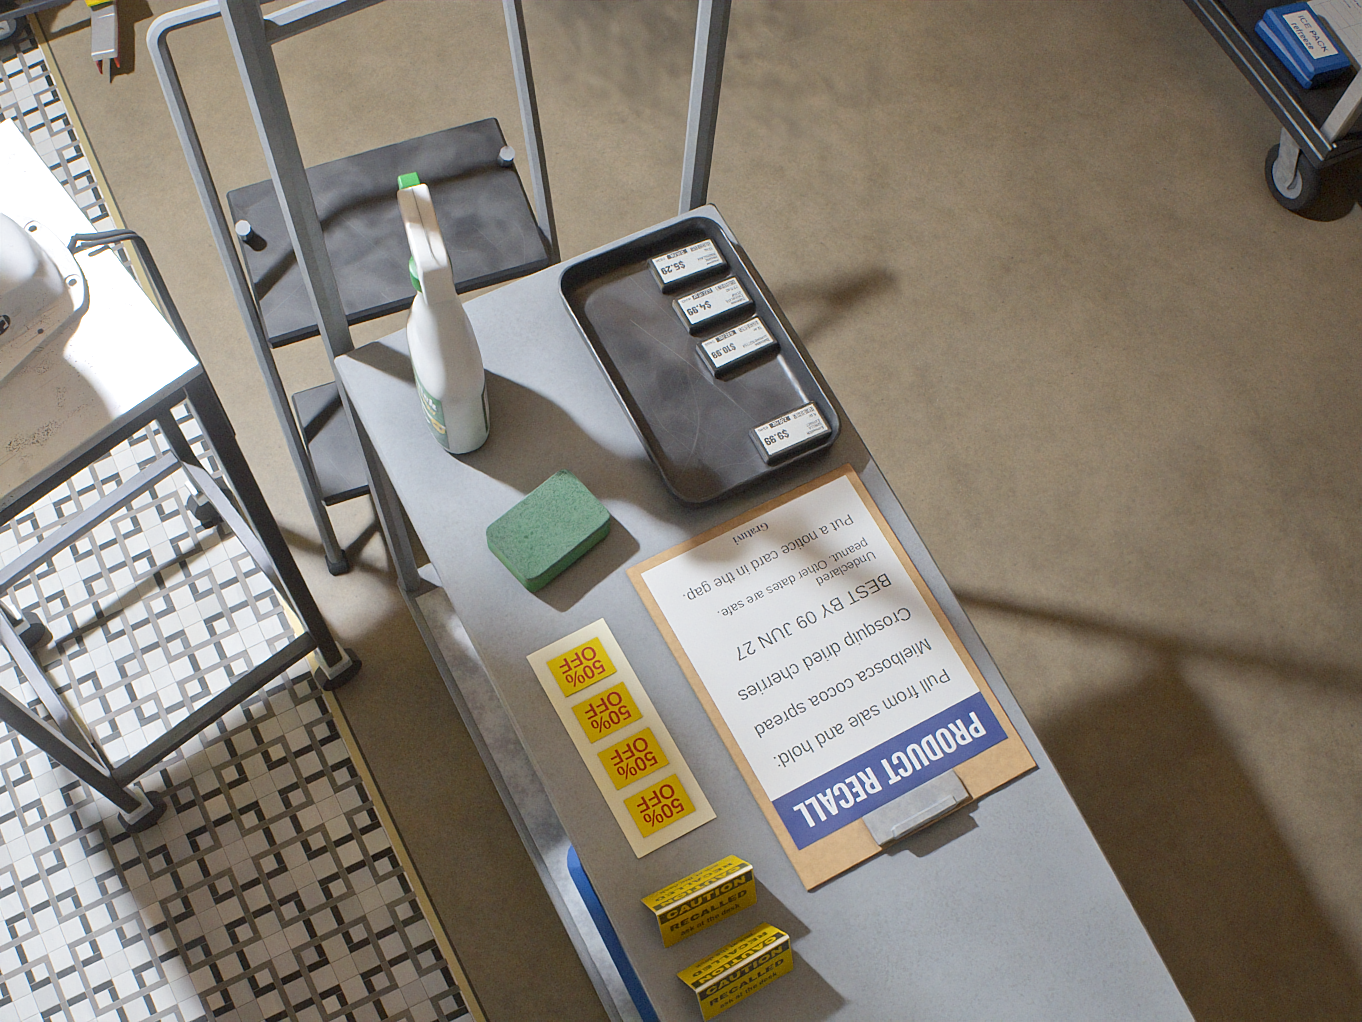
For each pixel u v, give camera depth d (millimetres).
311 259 1171
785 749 1208
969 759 1207
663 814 1194
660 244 1331
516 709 1220
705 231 1331
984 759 1207
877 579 1249
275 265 1780
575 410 1295
